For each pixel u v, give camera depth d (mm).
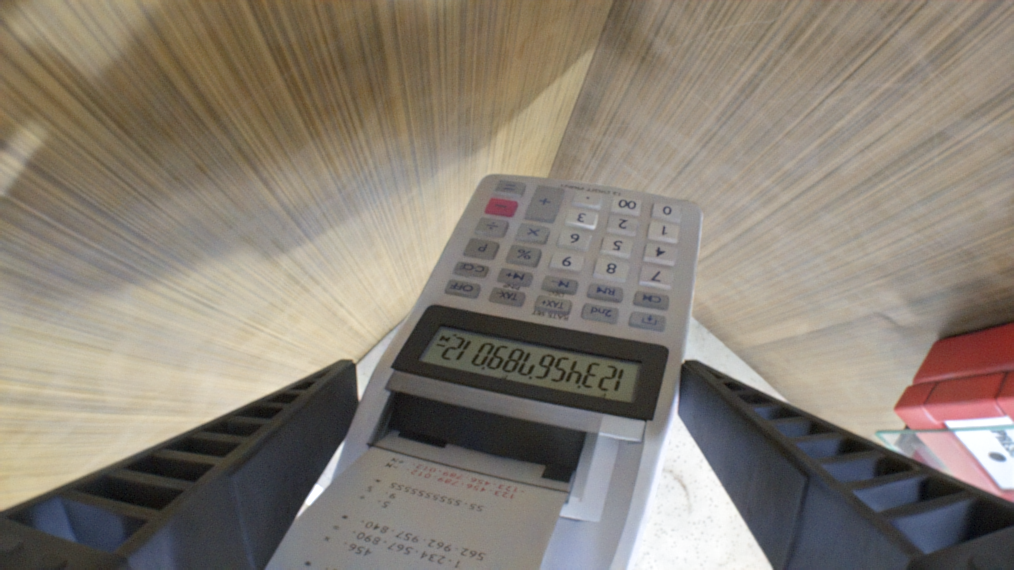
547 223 223
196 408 220
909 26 143
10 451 116
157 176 106
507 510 130
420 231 290
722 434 131
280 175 147
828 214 242
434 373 167
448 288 200
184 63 89
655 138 297
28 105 65
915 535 67
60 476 151
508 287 201
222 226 142
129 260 117
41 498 64
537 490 142
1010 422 169
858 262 249
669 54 238
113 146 89
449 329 188
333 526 115
